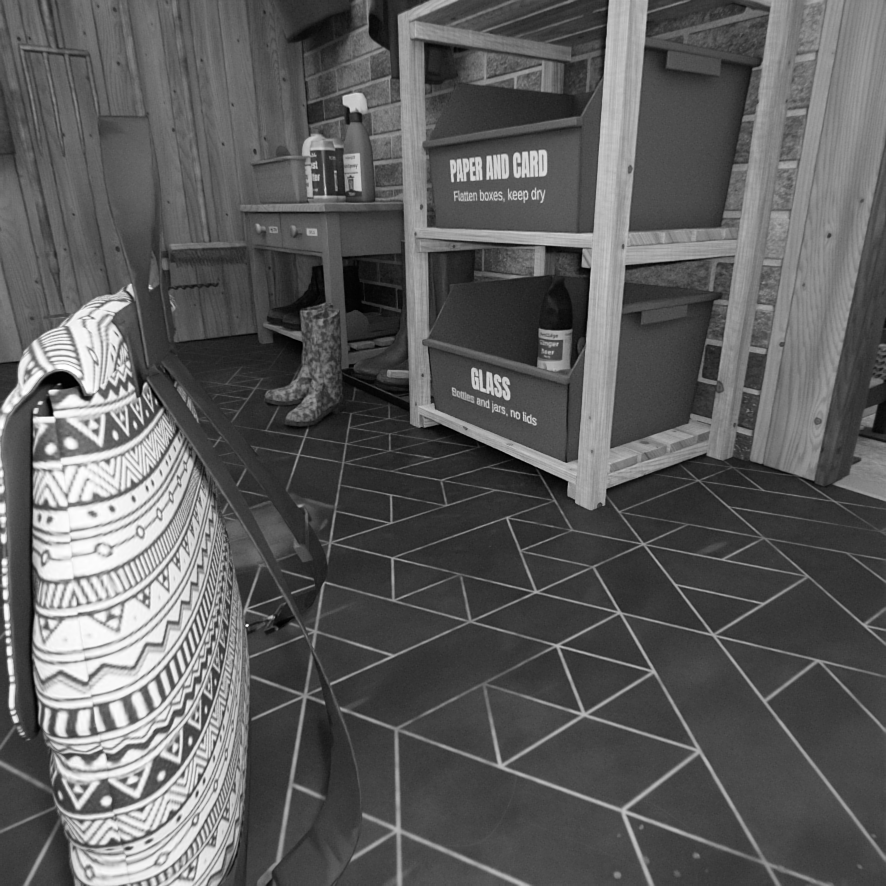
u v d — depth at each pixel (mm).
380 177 2105
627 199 893
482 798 541
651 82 946
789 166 1067
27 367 269
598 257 922
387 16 1613
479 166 1110
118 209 341
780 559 897
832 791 543
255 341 2406
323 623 771
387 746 594
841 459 1126
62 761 315
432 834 510
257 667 698
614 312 943
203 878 360
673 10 1117
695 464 1226
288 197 2019
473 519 1021
